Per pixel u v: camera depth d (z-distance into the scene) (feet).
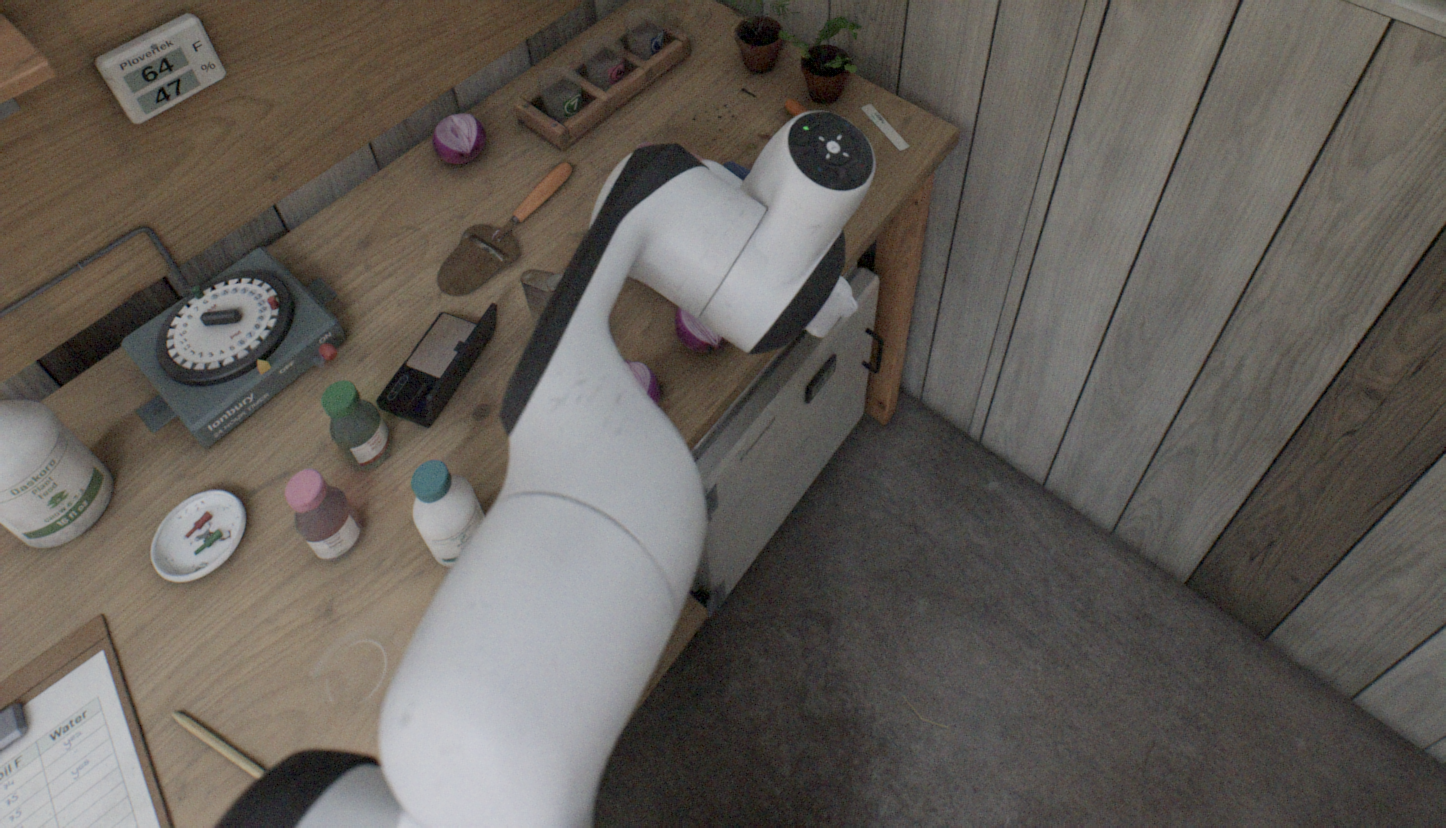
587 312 1.878
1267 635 5.406
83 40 3.096
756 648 5.353
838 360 5.318
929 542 5.797
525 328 3.714
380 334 3.688
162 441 3.354
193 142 3.555
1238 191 3.945
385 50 4.104
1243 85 3.677
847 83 4.807
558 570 1.396
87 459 3.091
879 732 5.058
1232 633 5.434
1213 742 5.038
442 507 2.858
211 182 3.685
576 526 1.459
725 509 4.781
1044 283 5.032
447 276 3.887
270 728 2.714
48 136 3.130
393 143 4.438
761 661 5.304
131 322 3.720
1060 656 5.337
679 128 4.554
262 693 2.779
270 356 3.450
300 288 3.673
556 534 1.443
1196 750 5.011
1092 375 5.170
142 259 3.582
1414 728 4.970
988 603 5.541
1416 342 3.773
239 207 3.833
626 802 4.821
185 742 2.687
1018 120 4.541
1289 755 4.998
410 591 2.992
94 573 3.023
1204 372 4.612
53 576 3.015
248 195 3.845
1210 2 3.586
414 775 1.240
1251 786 4.897
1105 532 5.851
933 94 4.829
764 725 5.076
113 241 3.460
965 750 5.001
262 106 3.730
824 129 2.314
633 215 2.155
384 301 3.802
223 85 3.559
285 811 1.314
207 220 3.739
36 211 3.197
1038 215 4.792
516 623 1.327
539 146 4.456
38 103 3.063
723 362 3.610
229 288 3.612
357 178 4.349
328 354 3.474
